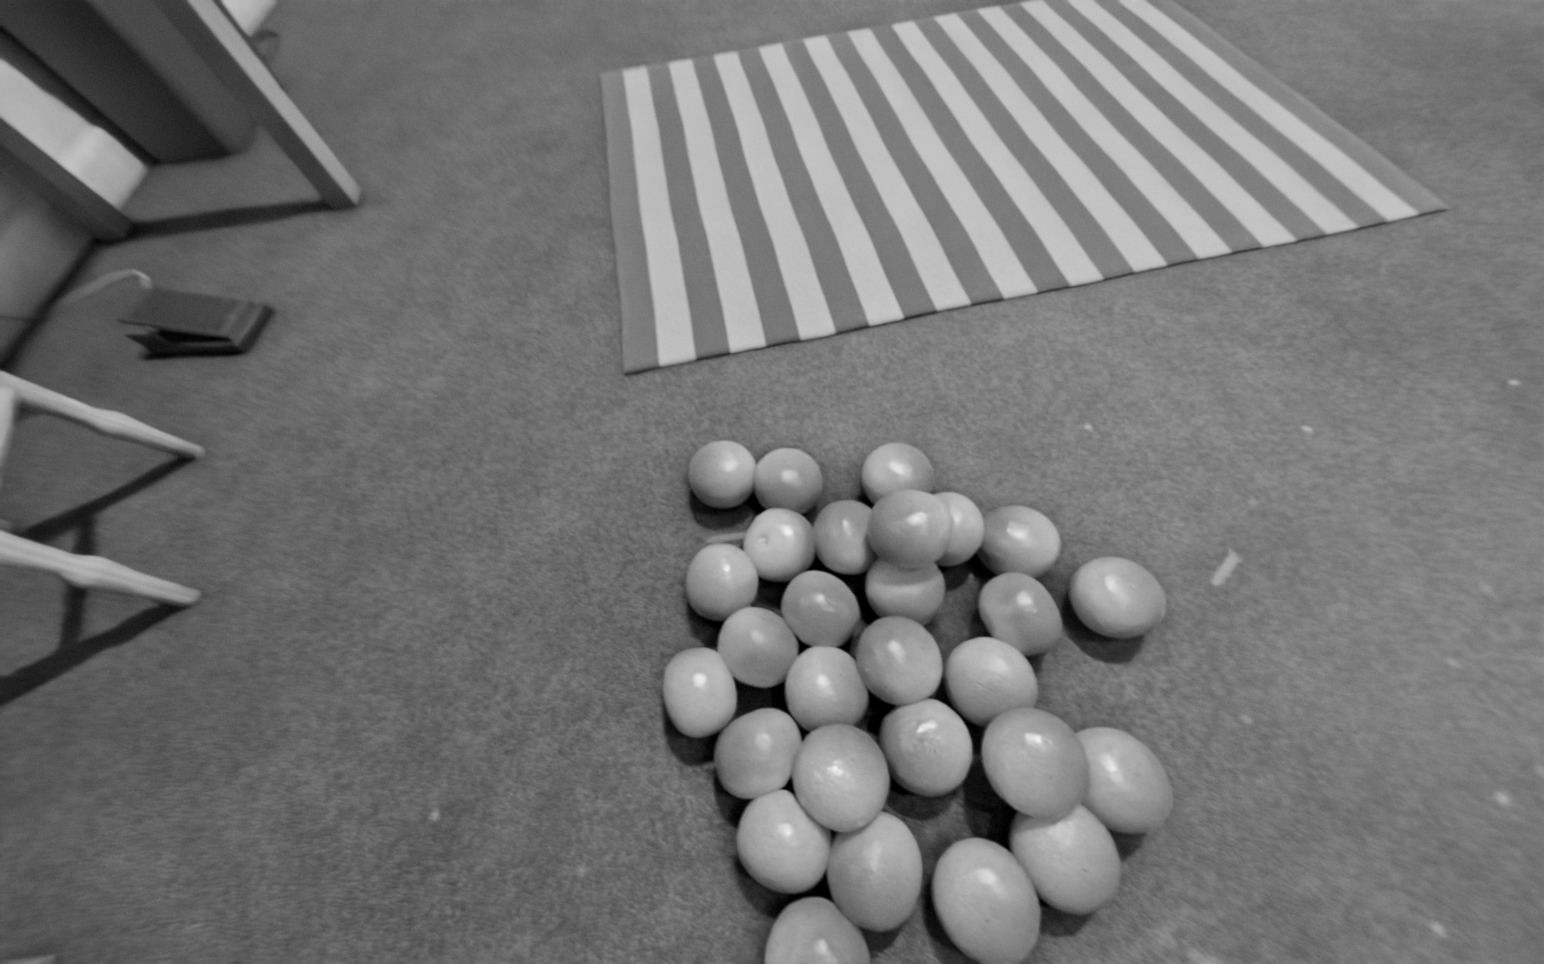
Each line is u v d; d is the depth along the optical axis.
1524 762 0.436
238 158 1.010
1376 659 0.479
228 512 0.627
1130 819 0.385
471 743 0.490
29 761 0.505
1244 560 0.529
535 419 0.667
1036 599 0.448
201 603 0.573
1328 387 0.621
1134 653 0.494
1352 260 0.716
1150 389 0.634
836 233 0.796
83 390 0.738
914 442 0.618
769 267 0.769
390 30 1.246
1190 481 0.574
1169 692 0.476
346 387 0.711
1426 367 0.626
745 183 0.870
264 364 0.741
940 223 0.793
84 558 0.496
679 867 0.435
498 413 0.675
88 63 0.866
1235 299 0.694
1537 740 0.443
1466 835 0.415
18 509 0.647
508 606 0.551
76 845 0.468
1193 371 0.643
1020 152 0.866
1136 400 0.628
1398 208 0.751
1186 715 0.467
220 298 0.756
